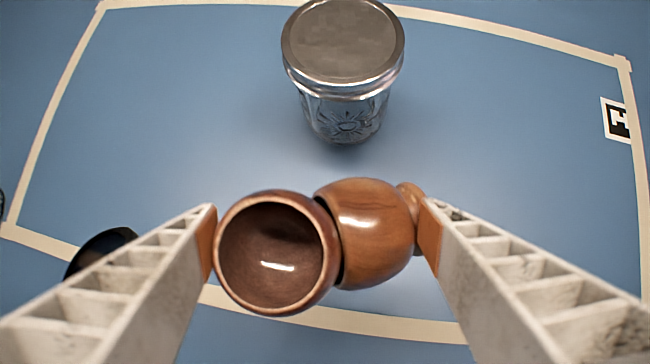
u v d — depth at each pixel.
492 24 0.405
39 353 0.068
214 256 0.138
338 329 0.307
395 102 0.375
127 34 0.434
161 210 0.350
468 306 0.104
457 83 0.379
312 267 0.160
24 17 0.477
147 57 0.416
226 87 0.392
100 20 0.451
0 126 0.404
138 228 0.345
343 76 0.245
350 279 0.152
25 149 0.388
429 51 0.394
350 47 0.253
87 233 0.346
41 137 0.391
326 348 0.302
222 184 0.356
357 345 0.302
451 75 0.383
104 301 0.081
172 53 0.414
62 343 0.067
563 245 0.317
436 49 0.395
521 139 0.355
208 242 0.141
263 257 0.165
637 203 0.323
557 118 0.361
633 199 0.325
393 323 0.306
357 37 0.256
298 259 0.165
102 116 0.392
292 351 0.302
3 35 0.466
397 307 0.310
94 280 0.094
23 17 0.477
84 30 0.448
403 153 0.356
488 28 0.403
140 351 0.076
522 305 0.077
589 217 0.323
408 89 0.379
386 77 0.254
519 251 0.109
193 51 0.413
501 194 0.337
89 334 0.066
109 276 0.095
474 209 0.335
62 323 0.068
